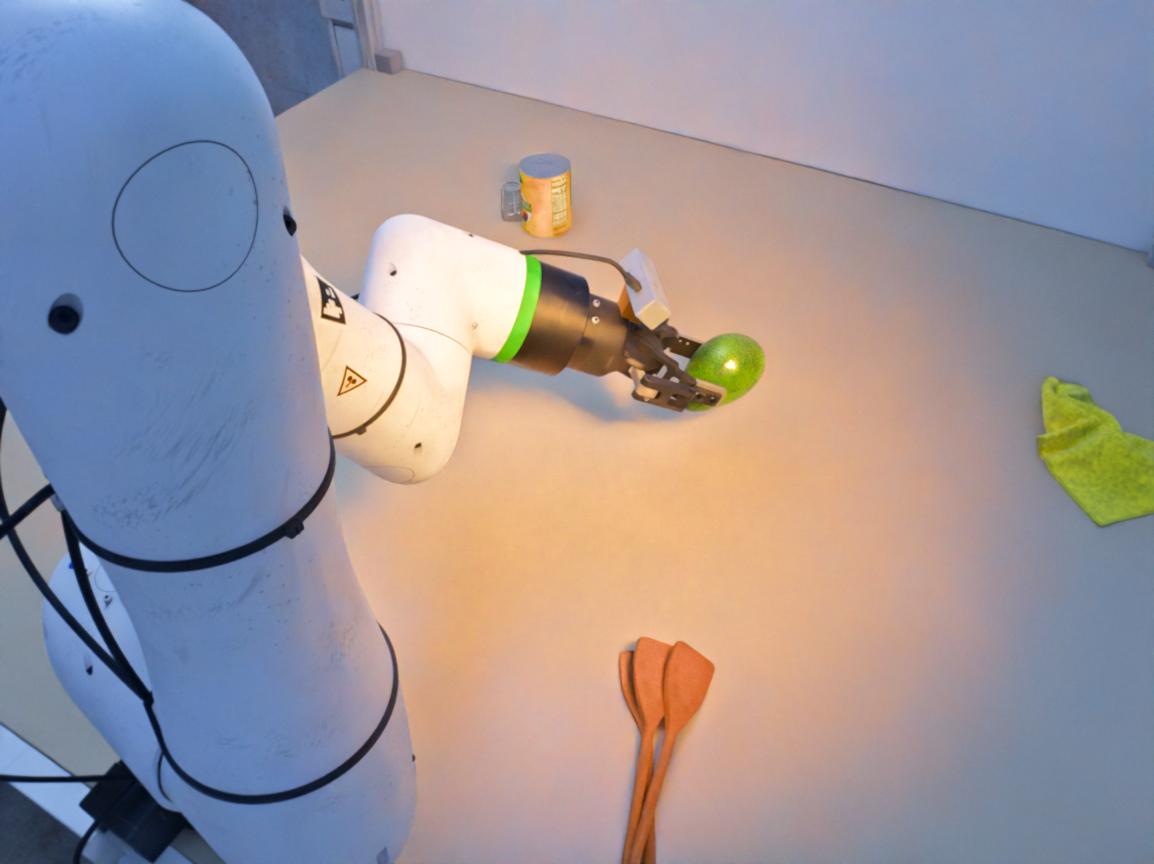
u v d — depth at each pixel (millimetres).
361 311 599
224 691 361
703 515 917
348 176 1421
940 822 693
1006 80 1214
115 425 257
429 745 739
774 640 811
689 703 751
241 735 379
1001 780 716
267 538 314
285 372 286
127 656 524
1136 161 1198
